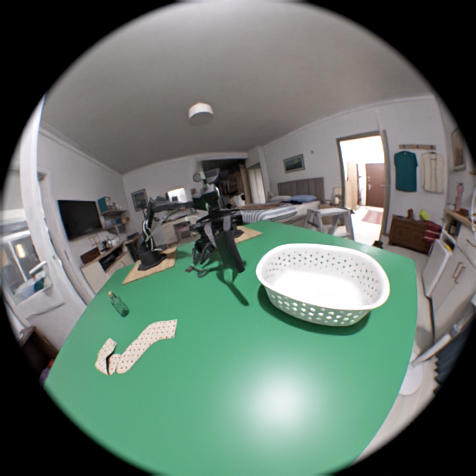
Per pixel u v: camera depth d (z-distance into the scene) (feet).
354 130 4.291
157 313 0.970
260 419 0.226
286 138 9.388
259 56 1.505
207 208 1.378
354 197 11.598
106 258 3.695
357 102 2.755
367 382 0.196
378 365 0.233
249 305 0.980
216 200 1.155
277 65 1.890
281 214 6.580
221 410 0.281
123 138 3.924
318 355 0.468
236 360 0.560
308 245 1.105
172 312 0.984
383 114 2.084
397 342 0.255
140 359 0.504
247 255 1.844
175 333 0.766
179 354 0.598
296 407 0.247
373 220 7.932
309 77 2.243
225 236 0.753
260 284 1.206
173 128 5.424
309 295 0.911
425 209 2.177
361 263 0.742
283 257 1.196
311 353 0.496
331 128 5.559
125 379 0.322
